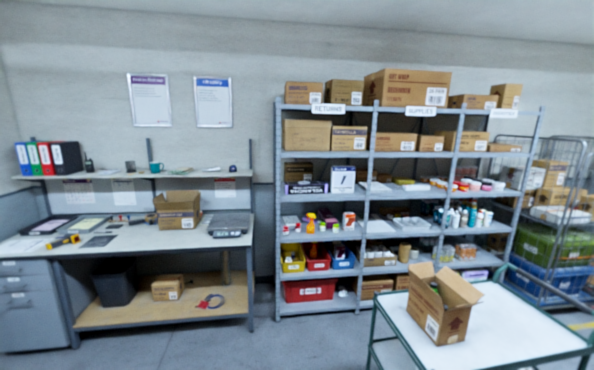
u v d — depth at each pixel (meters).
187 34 2.124
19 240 1.900
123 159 2.290
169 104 2.222
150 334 2.116
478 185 2.289
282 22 2.202
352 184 2.157
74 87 2.103
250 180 2.449
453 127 2.666
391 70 1.933
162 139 2.296
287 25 2.213
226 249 1.940
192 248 1.851
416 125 2.603
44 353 1.929
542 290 2.250
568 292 2.429
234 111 2.324
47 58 2.029
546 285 1.322
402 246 2.393
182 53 2.153
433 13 1.979
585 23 2.114
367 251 2.466
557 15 1.970
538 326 1.216
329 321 2.290
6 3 1.911
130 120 2.221
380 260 2.346
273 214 2.592
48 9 1.955
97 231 2.041
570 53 2.648
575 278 2.374
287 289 2.315
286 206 2.619
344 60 2.350
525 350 1.085
